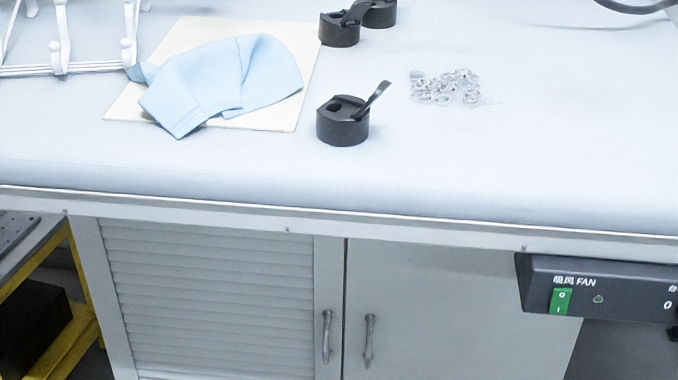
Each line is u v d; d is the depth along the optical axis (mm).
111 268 1149
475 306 1102
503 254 1030
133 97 906
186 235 1088
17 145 816
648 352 1708
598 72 996
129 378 1324
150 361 1296
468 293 1087
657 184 764
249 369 1271
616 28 1132
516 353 1159
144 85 935
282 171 782
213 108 866
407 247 1043
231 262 1113
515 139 839
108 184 811
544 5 1215
